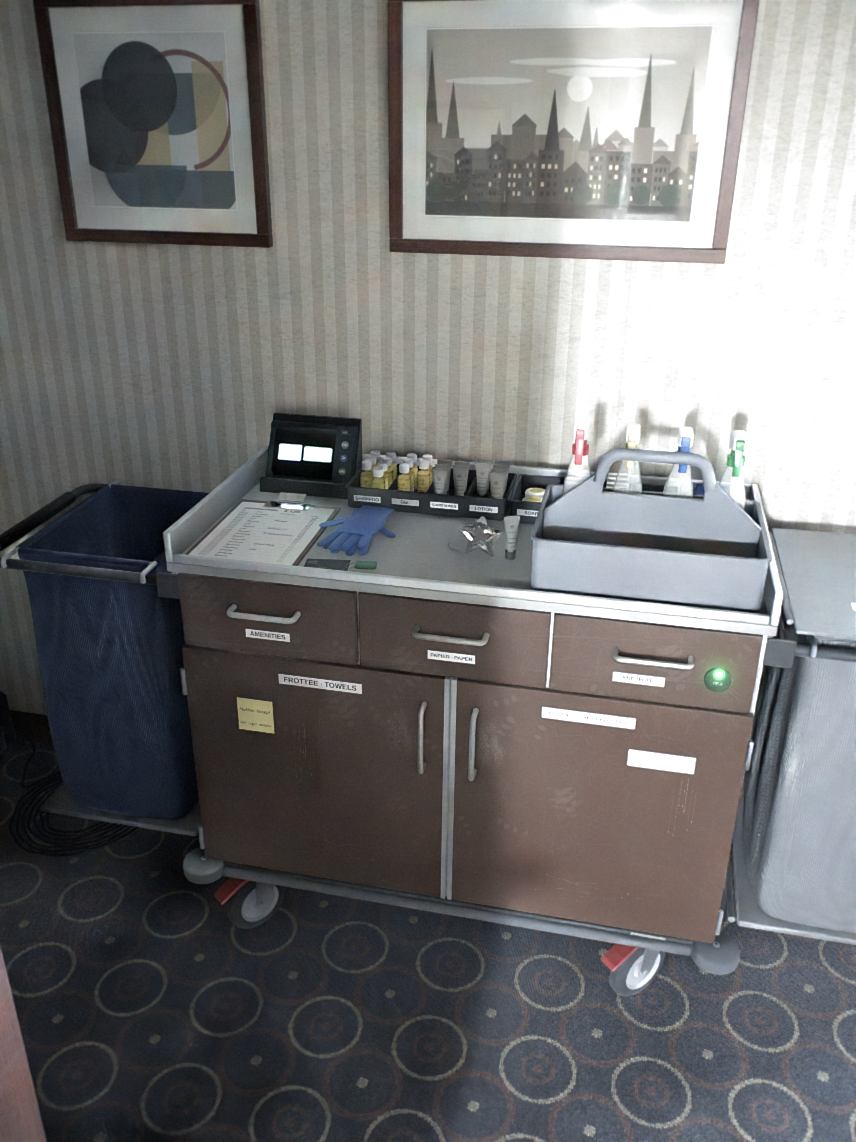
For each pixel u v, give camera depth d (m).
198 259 2.274
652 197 1.995
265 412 2.396
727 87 1.886
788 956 2.267
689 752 1.816
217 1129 1.880
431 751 1.946
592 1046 2.049
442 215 2.101
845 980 2.206
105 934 2.320
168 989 2.177
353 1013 2.121
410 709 1.916
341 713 1.957
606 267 2.082
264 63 2.066
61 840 2.606
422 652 1.855
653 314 2.100
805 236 1.973
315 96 2.070
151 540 2.446
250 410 2.403
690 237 2.010
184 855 2.564
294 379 2.344
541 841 1.977
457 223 2.101
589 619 1.749
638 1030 2.085
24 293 2.409
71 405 2.509
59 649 2.144
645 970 2.127
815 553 1.999
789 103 1.884
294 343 2.307
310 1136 1.868
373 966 2.237
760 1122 1.897
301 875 2.177
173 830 2.280
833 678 1.771
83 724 2.218
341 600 1.848
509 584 1.817
